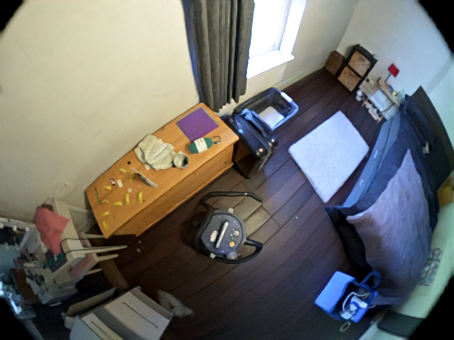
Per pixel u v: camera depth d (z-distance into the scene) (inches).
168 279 46.33
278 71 58.91
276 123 66.11
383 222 27.24
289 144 63.89
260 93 60.92
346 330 30.53
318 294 42.20
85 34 12.18
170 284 45.64
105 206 33.58
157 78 29.68
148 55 23.77
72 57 13.37
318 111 70.55
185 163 37.04
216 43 25.47
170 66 29.29
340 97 75.45
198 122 40.93
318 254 48.53
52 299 21.18
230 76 37.05
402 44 28.73
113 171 36.74
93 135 28.04
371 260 31.70
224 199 56.59
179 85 35.51
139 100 30.99
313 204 55.36
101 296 27.27
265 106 70.05
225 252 39.14
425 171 31.65
